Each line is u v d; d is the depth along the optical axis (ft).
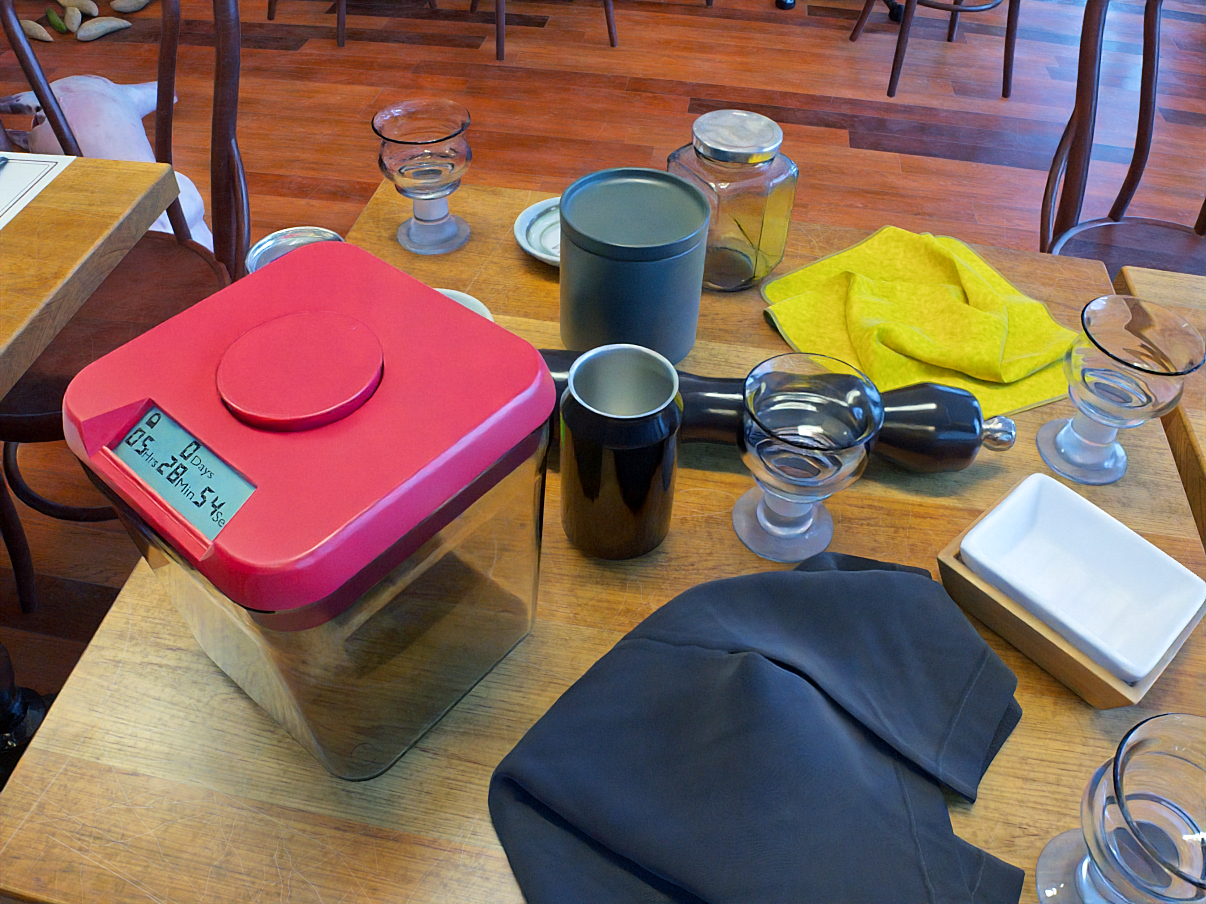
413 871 1.392
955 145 8.291
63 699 1.572
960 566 1.670
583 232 1.953
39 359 3.767
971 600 1.692
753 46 9.695
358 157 7.891
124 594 1.731
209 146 8.014
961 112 8.767
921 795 1.455
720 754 1.405
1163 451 2.055
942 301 2.309
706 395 1.912
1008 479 1.986
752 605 1.640
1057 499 1.753
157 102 3.913
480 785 1.492
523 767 1.420
